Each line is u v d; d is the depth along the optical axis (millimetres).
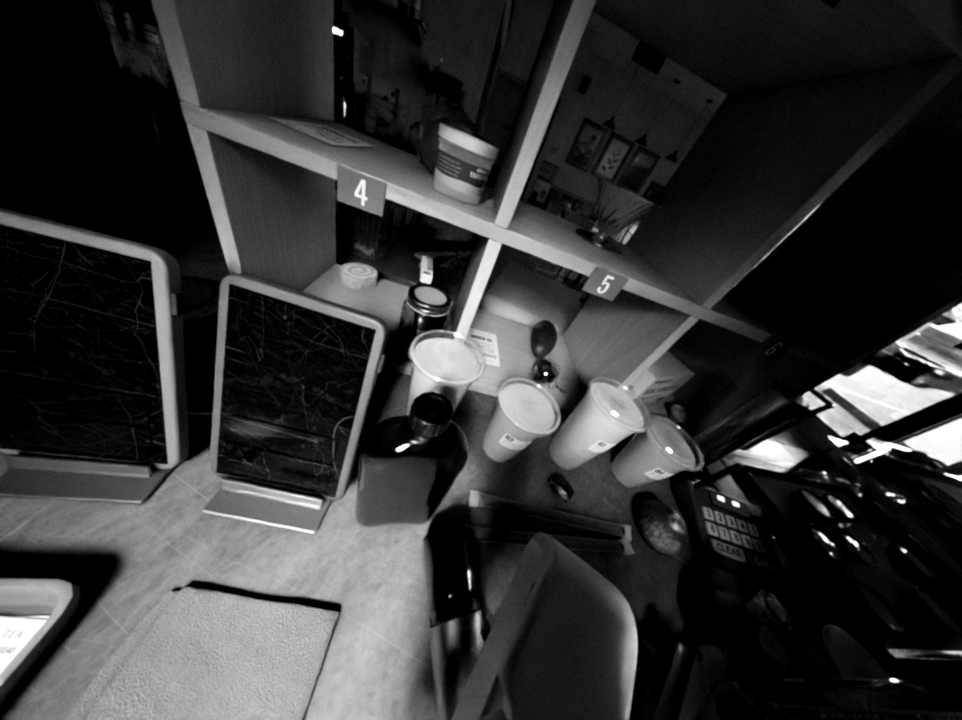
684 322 402
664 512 398
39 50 369
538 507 376
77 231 191
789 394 409
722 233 382
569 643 118
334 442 266
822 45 273
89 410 232
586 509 410
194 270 494
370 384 251
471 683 147
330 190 524
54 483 240
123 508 248
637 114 4981
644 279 383
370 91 2243
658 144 5260
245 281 215
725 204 390
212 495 275
